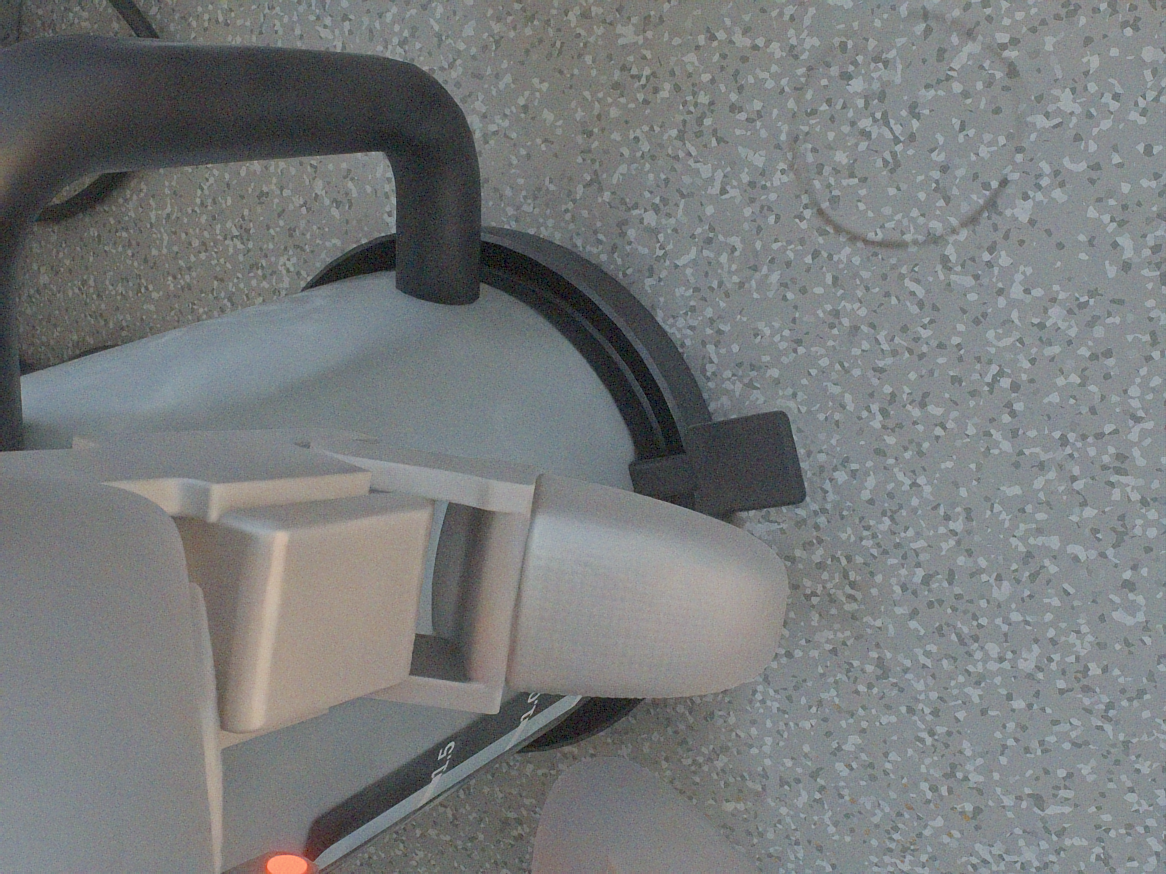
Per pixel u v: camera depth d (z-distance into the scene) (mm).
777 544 323
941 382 291
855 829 330
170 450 103
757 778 343
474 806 401
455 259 282
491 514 115
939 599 303
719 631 117
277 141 211
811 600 321
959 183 278
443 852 414
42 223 448
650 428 311
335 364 243
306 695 98
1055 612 289
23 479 73
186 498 92
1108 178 262
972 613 300
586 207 329
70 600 58
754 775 343
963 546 297
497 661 115
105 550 66
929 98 277
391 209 363
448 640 127
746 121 301
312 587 96
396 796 229
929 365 291
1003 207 275
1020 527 289
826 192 295
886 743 320
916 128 280
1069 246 269
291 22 367
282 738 193
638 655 115
